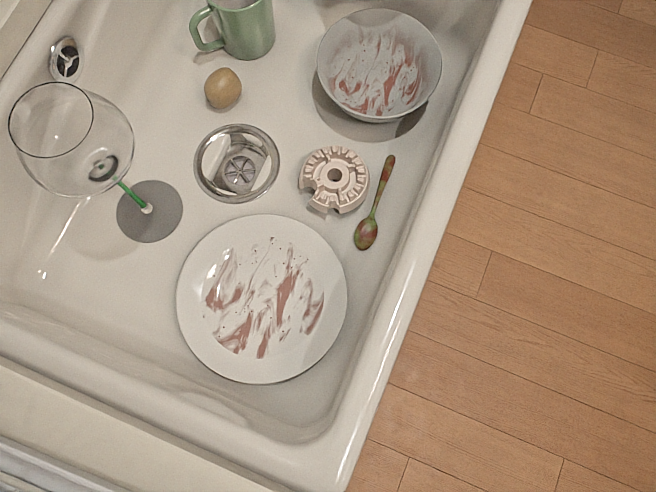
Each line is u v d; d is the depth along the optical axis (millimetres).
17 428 354
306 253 576
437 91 640
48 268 581
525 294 1310
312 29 663
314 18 667
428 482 1199
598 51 1487
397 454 1214
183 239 594
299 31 663
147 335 564
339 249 590
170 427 386
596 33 1502
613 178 1389
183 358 555
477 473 1204
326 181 574
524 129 1425
